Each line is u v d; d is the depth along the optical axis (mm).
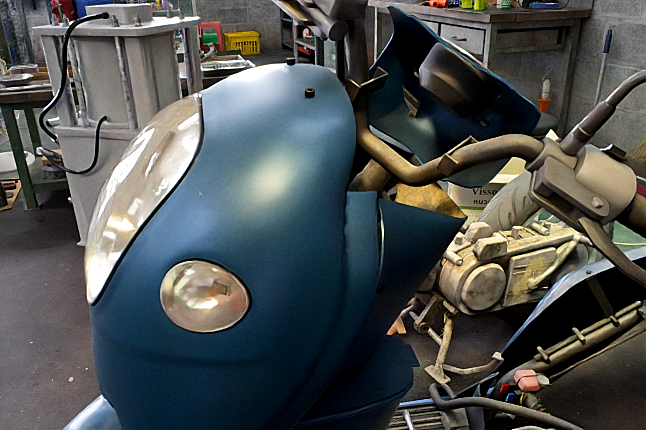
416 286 561
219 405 462
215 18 7070
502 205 1467
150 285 457
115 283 487
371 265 459
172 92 2073
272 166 443
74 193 2130
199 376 454
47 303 1839
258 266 428
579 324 1150
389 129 673
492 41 2683
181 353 450
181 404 466
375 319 525
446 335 1466
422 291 1396
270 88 517
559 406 1368
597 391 1413
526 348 1153
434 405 1115
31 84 2520
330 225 441
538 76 3204
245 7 7139
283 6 555
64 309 1805
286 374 457
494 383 1448
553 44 2860
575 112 2971
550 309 1114
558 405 1371
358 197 476
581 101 2918
